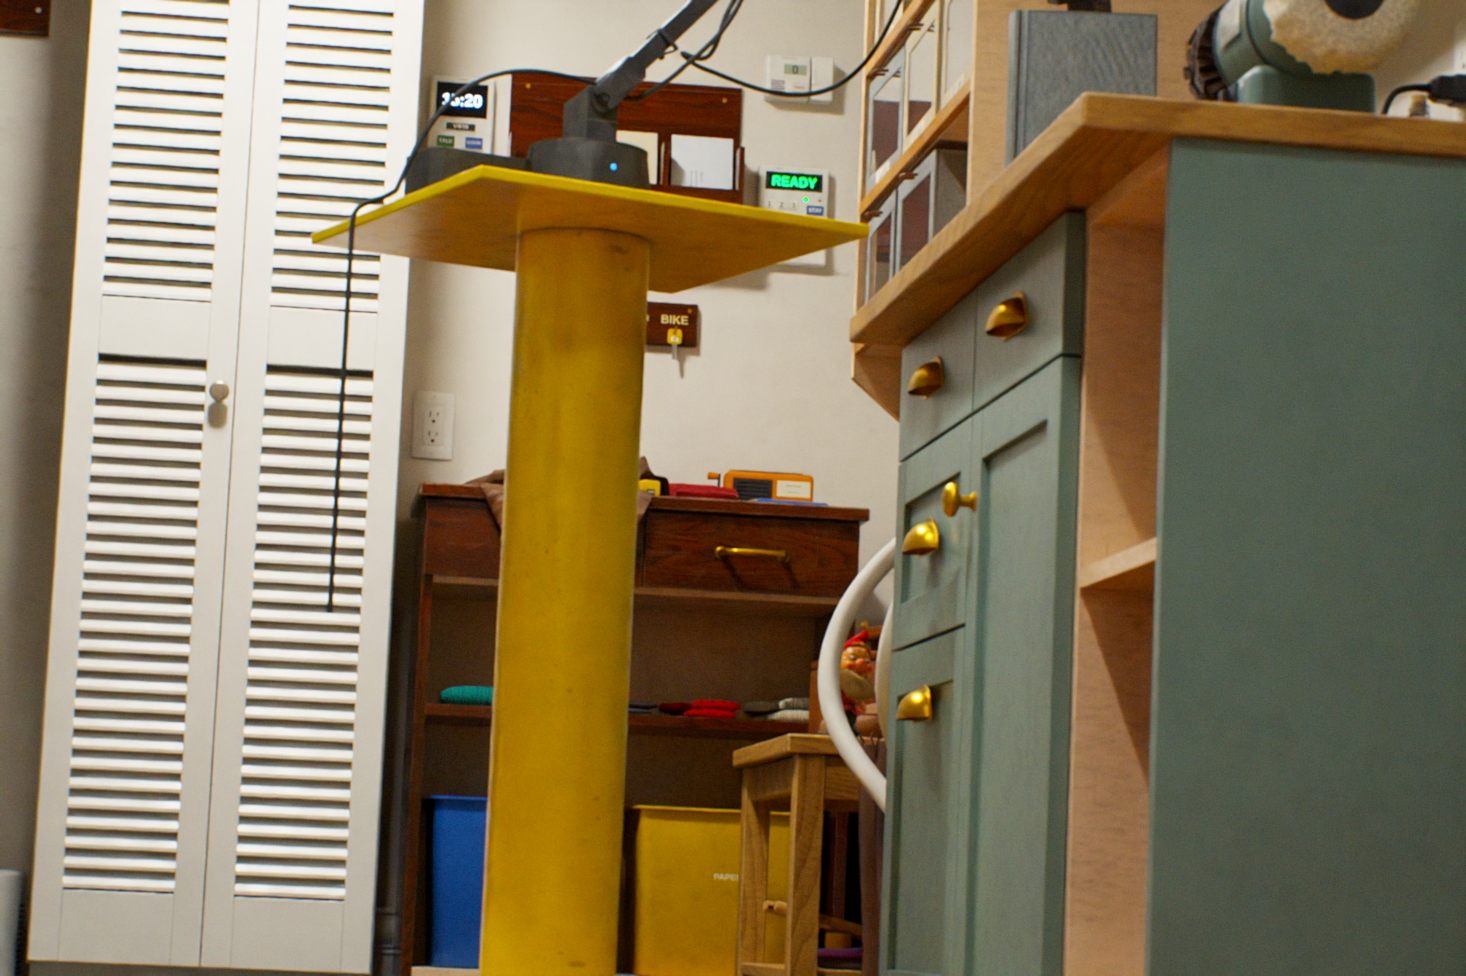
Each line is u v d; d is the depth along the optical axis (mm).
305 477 5547
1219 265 2901
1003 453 3453
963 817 3501
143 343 5528
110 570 5482
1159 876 2835
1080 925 3117
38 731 5798
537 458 3526
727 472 5911
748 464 6013
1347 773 2867
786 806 5337
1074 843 3125
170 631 5484
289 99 5674
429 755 5854
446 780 5853
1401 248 2925
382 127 5636
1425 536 2899
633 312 3566
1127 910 3124
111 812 5453
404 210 3497
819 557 5653
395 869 5852
